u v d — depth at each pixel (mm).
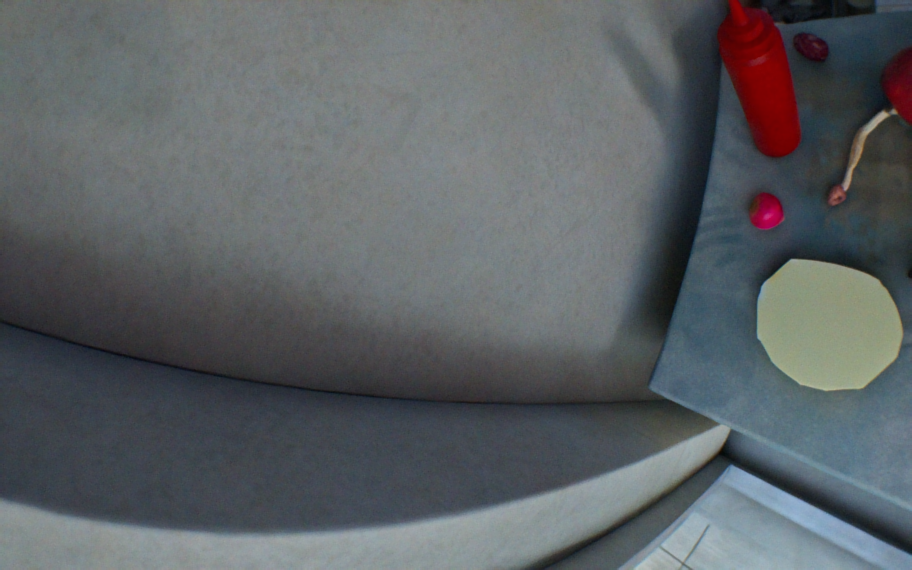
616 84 333
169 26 138
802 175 236
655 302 475
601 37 308
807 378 194
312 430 183
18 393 88
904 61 110
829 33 200
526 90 273
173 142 158
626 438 325
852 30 176
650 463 294
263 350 211
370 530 126
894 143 154
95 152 135
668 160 421
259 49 169
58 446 82
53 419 91
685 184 463
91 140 132
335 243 222
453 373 297
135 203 154
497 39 248
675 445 338
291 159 196
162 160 157
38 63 102
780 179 256
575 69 297
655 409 493
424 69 225
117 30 123
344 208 220
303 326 223
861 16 164
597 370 423
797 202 239
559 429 306
